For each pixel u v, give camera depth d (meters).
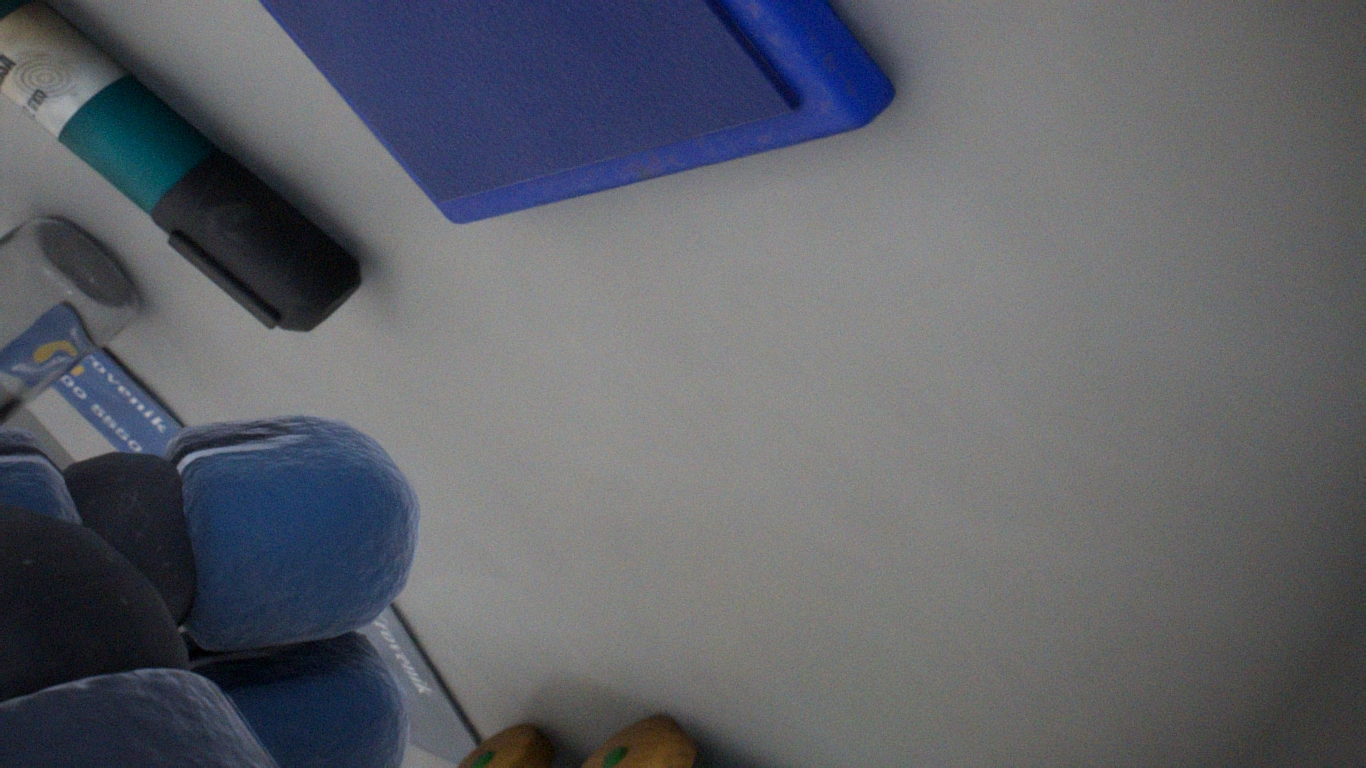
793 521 0.415
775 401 0.389
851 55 0.303
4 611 0.103
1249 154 0.276
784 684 0.466
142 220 0.514
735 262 0.367
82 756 0.097
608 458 0.446
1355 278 0.279
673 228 0.372
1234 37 0.264
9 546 0.106
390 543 0.153
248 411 0.556
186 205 0.444
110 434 0.631
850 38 0.304
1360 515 0.310
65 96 0.447
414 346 0.468
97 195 0.521
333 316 0.484
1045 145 0.298
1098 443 0.337
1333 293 0.283
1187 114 0.278
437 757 0.650
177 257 0.516
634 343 0.407
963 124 0.306
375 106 0.379
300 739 0.156
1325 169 0.270
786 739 0.485
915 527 0.388
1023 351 0.333
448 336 0.454
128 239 0.528
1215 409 0.314
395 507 0.153
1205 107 0.275
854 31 0.307
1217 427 0.317
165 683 0.104
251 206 0.445
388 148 0.391
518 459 0.474
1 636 0.102
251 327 0.517
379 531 0.152
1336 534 0.316
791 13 0.299
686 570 0.459
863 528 0.400
